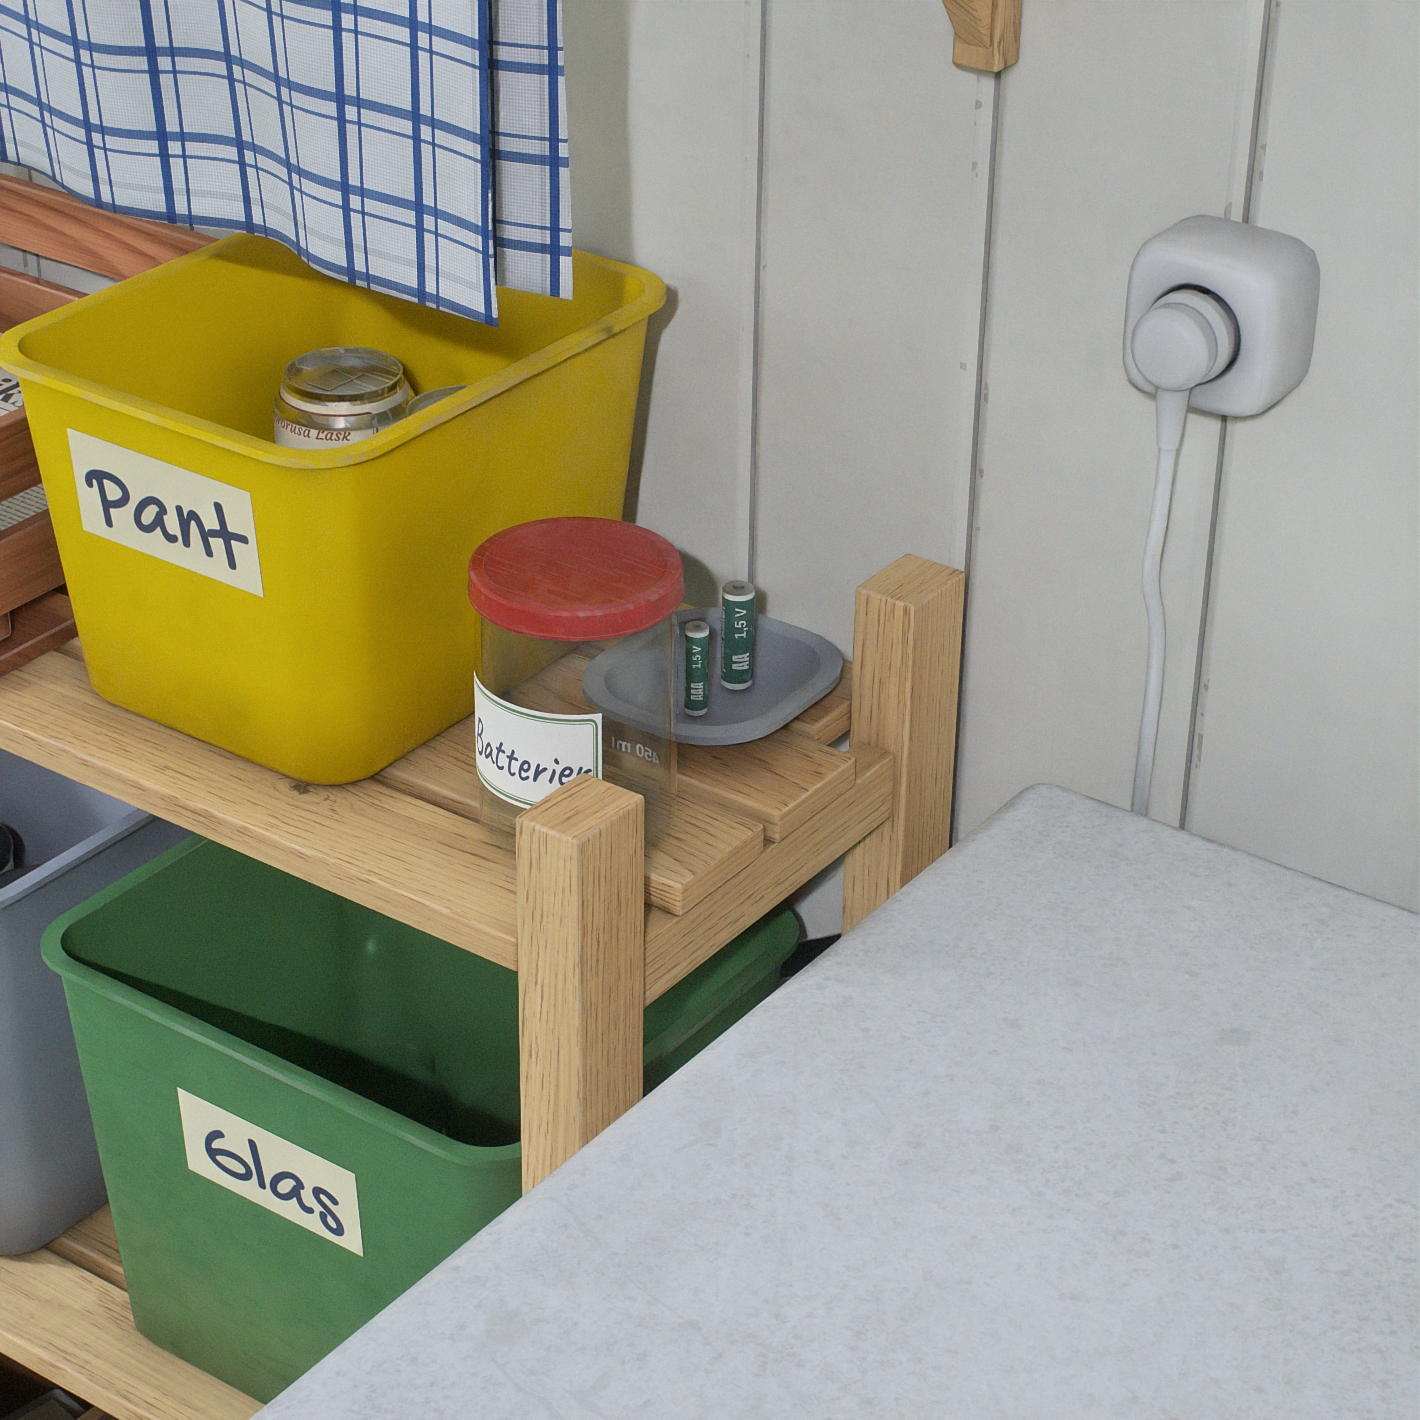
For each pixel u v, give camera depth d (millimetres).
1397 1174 1123
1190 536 1363
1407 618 1315
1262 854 1408
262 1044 1663
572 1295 1059
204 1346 1580
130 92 1201
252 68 1171
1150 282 1274
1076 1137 1139
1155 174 1301
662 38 1423
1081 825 1324
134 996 1466
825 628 1507
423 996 1706
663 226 1467
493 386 1315
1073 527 1397
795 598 1511
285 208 1194
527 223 1157
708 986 1578
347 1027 1720
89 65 1202
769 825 1354
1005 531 1420
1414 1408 1017
